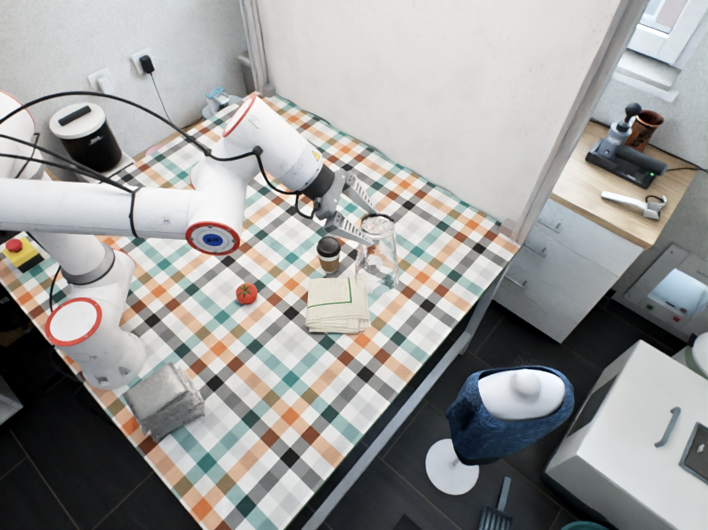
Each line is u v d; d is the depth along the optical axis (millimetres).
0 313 1788
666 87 1435
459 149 1316
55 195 629
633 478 1326
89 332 927
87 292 985
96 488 1686
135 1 1648
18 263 1238
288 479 964
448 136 1309
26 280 1255
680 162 1543
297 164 688
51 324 938
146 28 1735
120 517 1631
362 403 1058
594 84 909
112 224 644
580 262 1570
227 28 2010
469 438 1138
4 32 1398
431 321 1182
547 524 1619
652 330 2066
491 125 1181
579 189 1467
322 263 1221
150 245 1325
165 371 985
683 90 1429
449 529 1612
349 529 1612
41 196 626
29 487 1686
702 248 1710
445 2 1055
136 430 1022
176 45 1869
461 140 1290
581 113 956
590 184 1480
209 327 1172
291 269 1276
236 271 1272
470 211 1401
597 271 1545
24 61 1484
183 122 2111
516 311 1982
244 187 717
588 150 1576
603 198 1444
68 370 1955
